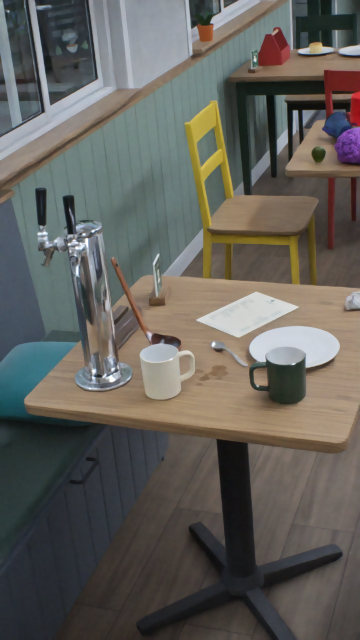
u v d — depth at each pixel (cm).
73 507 238.5
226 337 218.5
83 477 243.1
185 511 282.0
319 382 196.0
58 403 198.0
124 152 373.2
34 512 214.9
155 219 410.6
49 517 225.9
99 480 253.1
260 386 191.4
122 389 200.9
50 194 315.9
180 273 446.3
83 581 247.5
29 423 247.5
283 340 213.0
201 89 458.3
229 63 499.2
